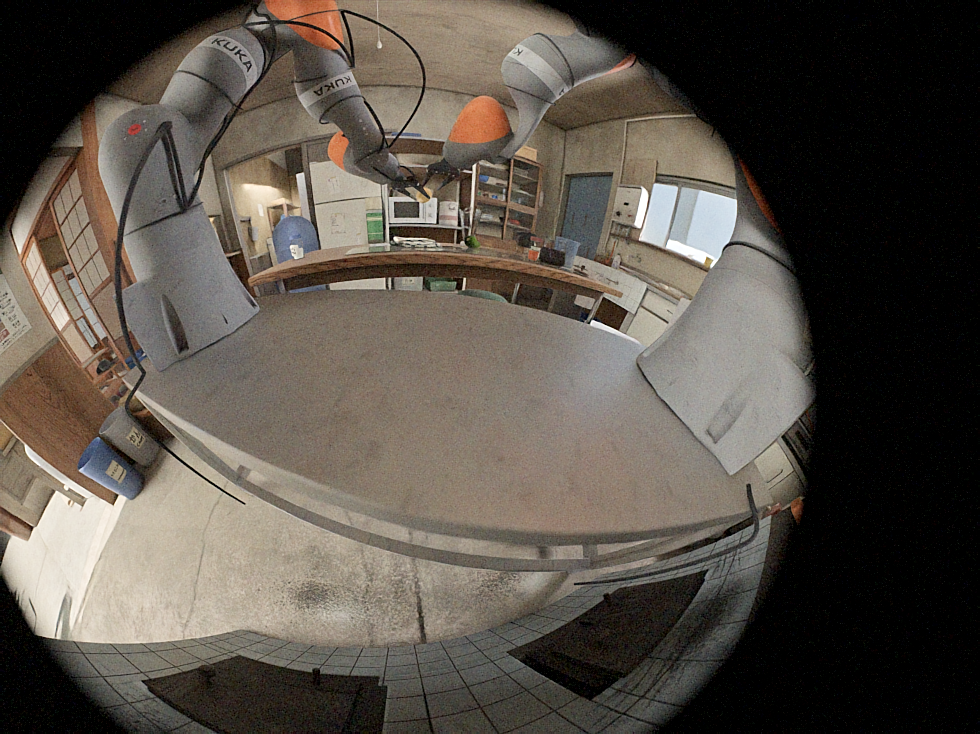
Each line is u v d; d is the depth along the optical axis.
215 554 0.498
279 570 0.500
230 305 0.272
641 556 0.194
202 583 0.407
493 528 0.087
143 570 0.349
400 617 0.414
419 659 0.263
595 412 0.133
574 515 0.081
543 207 1.569
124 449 0.575
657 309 0.648
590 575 0.386
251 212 1.889
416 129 1.045
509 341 0.216
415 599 0.452
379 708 0.109
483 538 0.115
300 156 2.374
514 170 1.145
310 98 0.142
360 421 0.140
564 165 1.071
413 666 0.235
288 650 0.278
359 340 0.222
